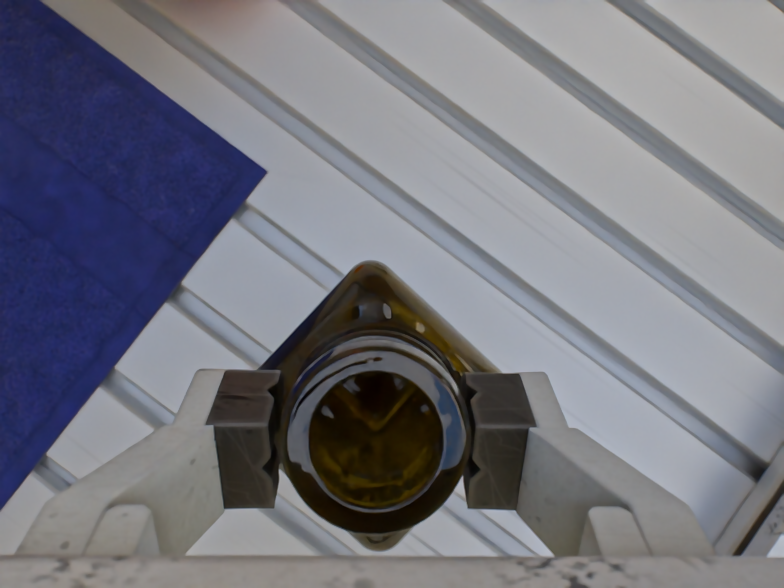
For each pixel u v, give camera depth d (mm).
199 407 101
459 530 281
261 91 300
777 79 300
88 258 282
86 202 283
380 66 308
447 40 297
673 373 288
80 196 284
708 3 302
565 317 294
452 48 297
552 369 287
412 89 307
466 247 302
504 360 287
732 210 307
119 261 282
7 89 286
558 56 298
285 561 66
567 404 286
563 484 94
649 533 79
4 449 275
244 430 98
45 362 278
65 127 286
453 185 292
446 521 281
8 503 277
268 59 294
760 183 296
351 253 289
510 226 291
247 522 279
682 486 284
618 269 291
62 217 283
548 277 290
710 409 287
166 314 284
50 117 286
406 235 290
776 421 288
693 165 300
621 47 299
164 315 284
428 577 64
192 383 106
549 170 294
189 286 286
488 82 296
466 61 297
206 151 287
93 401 281
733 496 285
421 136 293
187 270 282
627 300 290
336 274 300
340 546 290
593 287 290
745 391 288
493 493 105
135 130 286
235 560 66
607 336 289
